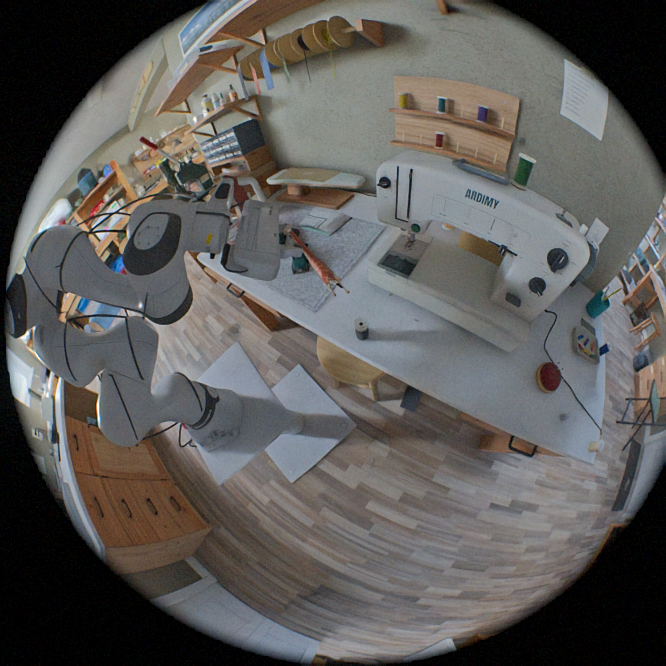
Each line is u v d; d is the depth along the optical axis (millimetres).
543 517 457
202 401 375
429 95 333
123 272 1761
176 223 198
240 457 435
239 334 1384
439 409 996
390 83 351
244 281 586
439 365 396
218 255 689
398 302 484
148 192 1625
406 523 694
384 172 285
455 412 972
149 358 253
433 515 695
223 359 594
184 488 799
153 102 798
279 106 555
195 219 230
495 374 366
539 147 272
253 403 514
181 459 915
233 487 843
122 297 202
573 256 173
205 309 1561
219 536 634
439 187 254
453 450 869
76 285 114
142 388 222
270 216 343
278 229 334
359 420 1023
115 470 392
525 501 583
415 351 419
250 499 807
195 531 513
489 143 365
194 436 396
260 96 517
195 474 867
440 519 673
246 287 571
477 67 178
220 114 576
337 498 811
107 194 1209
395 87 352
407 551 591
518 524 507
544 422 286
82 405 508
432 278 405
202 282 1759
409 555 573
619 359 768
